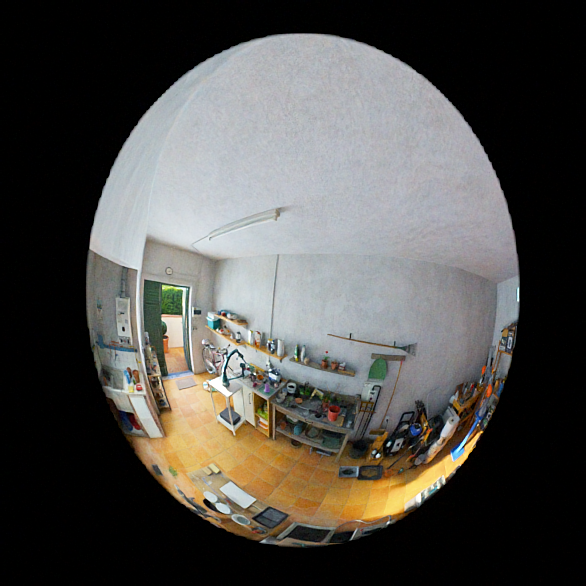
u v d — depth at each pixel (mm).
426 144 197
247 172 682
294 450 1490
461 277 1066
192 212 1034
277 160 603
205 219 1238
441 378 1115
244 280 2853
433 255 1217
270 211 1137
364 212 977
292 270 2386
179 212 954
